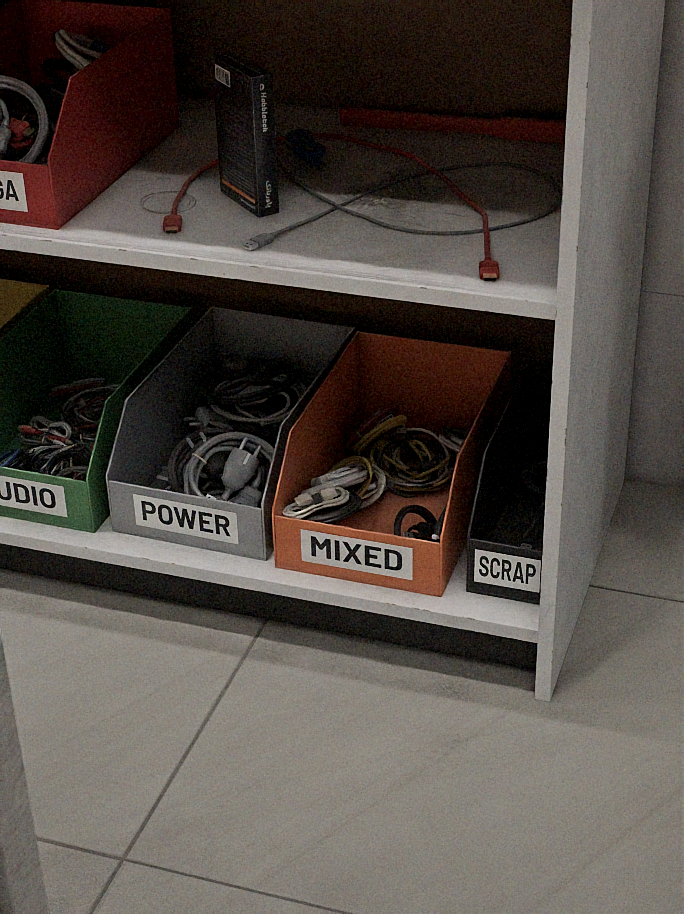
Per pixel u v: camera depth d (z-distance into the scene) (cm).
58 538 196.4
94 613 199.7
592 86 147.5
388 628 192.3
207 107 208.2
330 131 199.9
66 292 220.6
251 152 174.2
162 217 178.5
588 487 187.5
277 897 160.0
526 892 159.6
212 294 227.5
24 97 195.4
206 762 176.6
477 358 204.8
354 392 210.7
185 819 169.2
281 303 224.6
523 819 168.1
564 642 188.0
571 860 163.1
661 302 207.3
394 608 184.1
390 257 168.4
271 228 175.3
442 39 197.3
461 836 166.3
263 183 175.8
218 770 175.4
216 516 190.3
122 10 196.4
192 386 213.1
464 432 204.5
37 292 223.2
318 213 178.5
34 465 206.1
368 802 170.8
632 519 214.5
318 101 206.9
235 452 191.9
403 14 197.3
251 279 168.2
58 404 216.1
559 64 194.2
